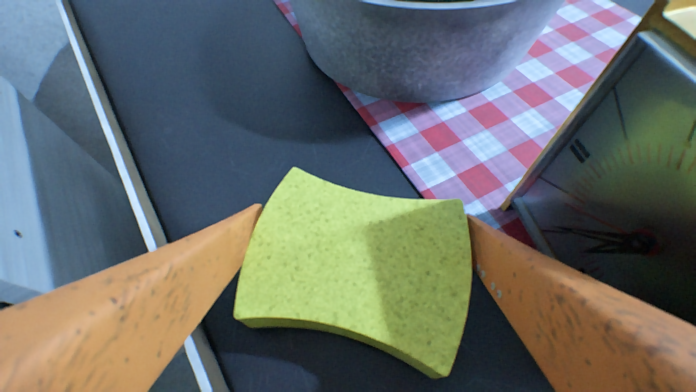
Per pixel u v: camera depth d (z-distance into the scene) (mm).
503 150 188
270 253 133
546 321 81
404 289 123
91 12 290
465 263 127
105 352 60
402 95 205
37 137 337
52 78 402
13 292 208
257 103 220
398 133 199
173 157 199
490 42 169
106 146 501
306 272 129
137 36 267
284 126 208
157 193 185
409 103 211
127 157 185
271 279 128
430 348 113
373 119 205
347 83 216
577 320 70
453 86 197
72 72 409
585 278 80
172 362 722
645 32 82
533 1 152
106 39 267
